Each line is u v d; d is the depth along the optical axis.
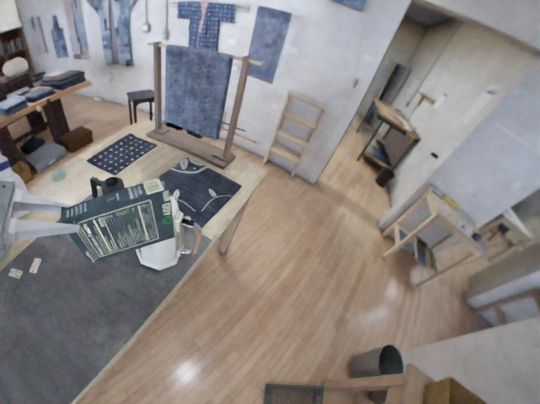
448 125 1.173
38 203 0.325
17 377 0.506
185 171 1.002
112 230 0.381
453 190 1.021
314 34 1.145
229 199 0.906
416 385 0.480
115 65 2.736
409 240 1.330
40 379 0.512
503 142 0.546
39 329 0.596
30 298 0.651
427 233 1.417
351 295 1.459
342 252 1.698
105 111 3.172
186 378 1.191
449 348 0.603
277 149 2.162
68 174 1.007
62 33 2.696
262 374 1.185
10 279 0.686
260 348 1.282
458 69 1.018
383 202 2.152
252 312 1.423
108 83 3.109
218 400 1.110
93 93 3.506
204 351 1.285
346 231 1.841
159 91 0.990
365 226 1.891
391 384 0.594
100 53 2.690
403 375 0.559
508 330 0.336
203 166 1.009
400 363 0.860
